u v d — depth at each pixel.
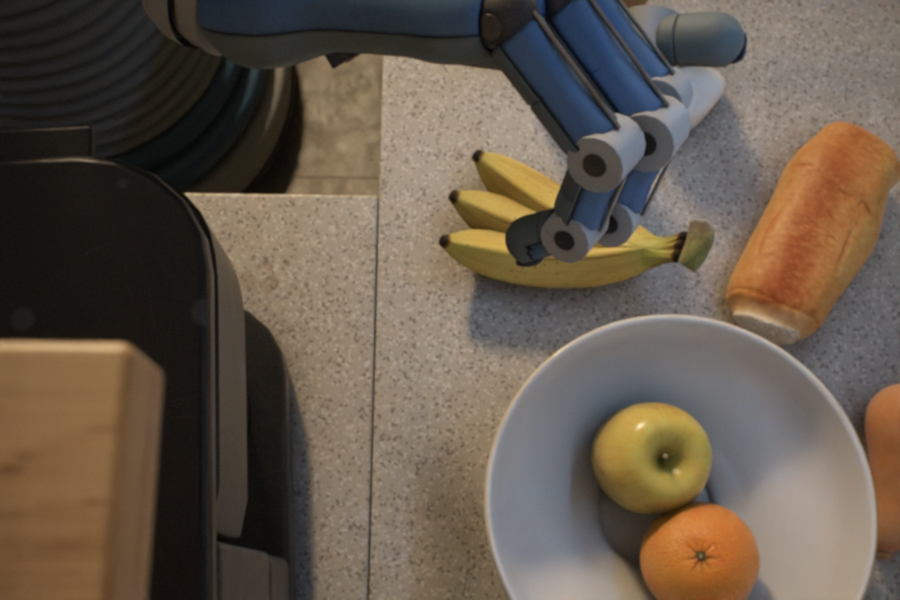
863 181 0.747
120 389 0.143
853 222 0.742
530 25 0.434
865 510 0.666
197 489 0.446
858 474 0.673
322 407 0.758
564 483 0.722
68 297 0.465
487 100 0.821
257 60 0.484
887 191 0.757
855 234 0.741
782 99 0.826
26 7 1.220
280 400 0.723
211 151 1.591
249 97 1.613
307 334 0.771
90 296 0.466
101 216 0.475
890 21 0.845
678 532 0.659
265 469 0.710
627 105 0.464
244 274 0.782
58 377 0.143
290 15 0.467
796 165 0.768
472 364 0.768
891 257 0.795
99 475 0.140
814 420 0.697
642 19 0.519
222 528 0.489
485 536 0.737
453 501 0.743
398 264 0.786
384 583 0.728
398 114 0.817
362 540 0.735
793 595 0.687
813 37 0.841
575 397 0.720
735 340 0.696
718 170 0.810
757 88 0.828
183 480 0.446
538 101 0.442
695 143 0.815
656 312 0.780
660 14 0.518
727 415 0.728
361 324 0.774
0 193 0.477
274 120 1.684
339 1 0.459
